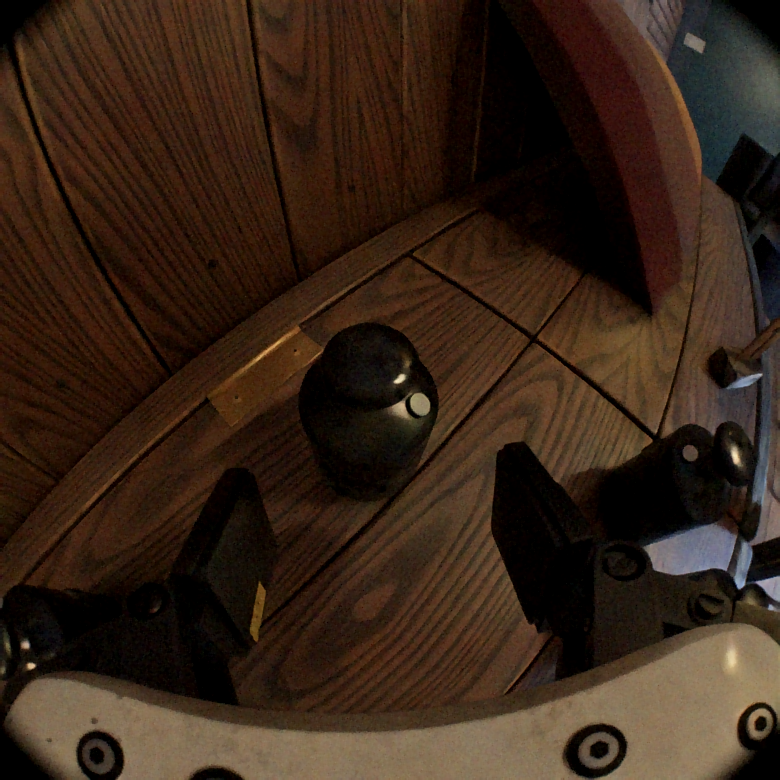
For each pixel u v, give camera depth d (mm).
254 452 179
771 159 598
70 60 56
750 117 838
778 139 772
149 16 67
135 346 170
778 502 609
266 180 176
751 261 380
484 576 155
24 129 60
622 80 162
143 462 170
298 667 128
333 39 137
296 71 139
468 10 171
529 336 236
